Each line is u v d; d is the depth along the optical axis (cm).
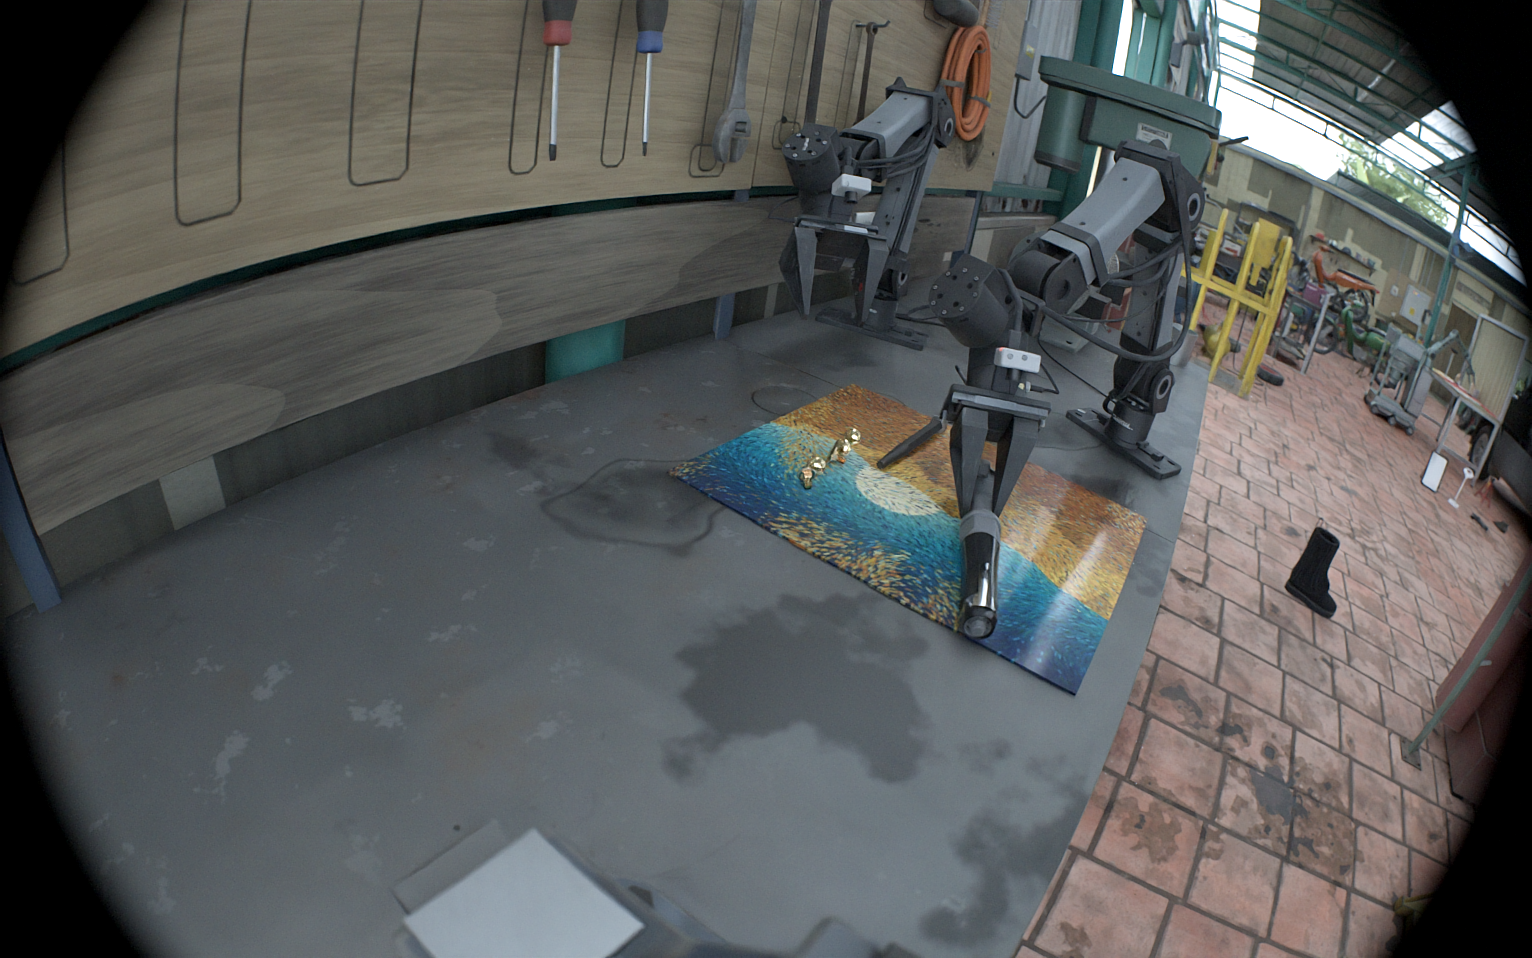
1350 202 882.3
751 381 92.0
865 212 120.1
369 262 54.2
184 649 38.2
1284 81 810.2
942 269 203.2
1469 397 438.6
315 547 51.3
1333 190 898.0
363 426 77.1
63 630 34.2
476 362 88.1
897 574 60.6
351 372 57.6
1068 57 247.9
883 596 58.3
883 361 106.2
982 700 49.2
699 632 51.6
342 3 38.0
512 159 60.4
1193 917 108.2
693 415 81.3
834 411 87.0
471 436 70.4
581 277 76.7
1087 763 44.4
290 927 25.0
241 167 38.7
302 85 39.4
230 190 38.8
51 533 43.1
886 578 59.9
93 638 35.1
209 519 50.8
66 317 30.1
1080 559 66.6
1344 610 216.9
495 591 51.5
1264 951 97.0
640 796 38.6
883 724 46.3
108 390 36.4
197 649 38.6
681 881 34.1
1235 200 1049.0
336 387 56.8
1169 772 145.4
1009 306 64.7
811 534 63.9
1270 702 168.7
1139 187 64.9
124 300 34.4
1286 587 224.0
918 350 113.2
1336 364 747.9
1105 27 235.2
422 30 45.3
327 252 63.4
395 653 44.0
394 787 35.1
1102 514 75.3
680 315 118.4
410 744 38.0
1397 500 342.9
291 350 51.1
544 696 43.9
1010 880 35.9
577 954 20.1
